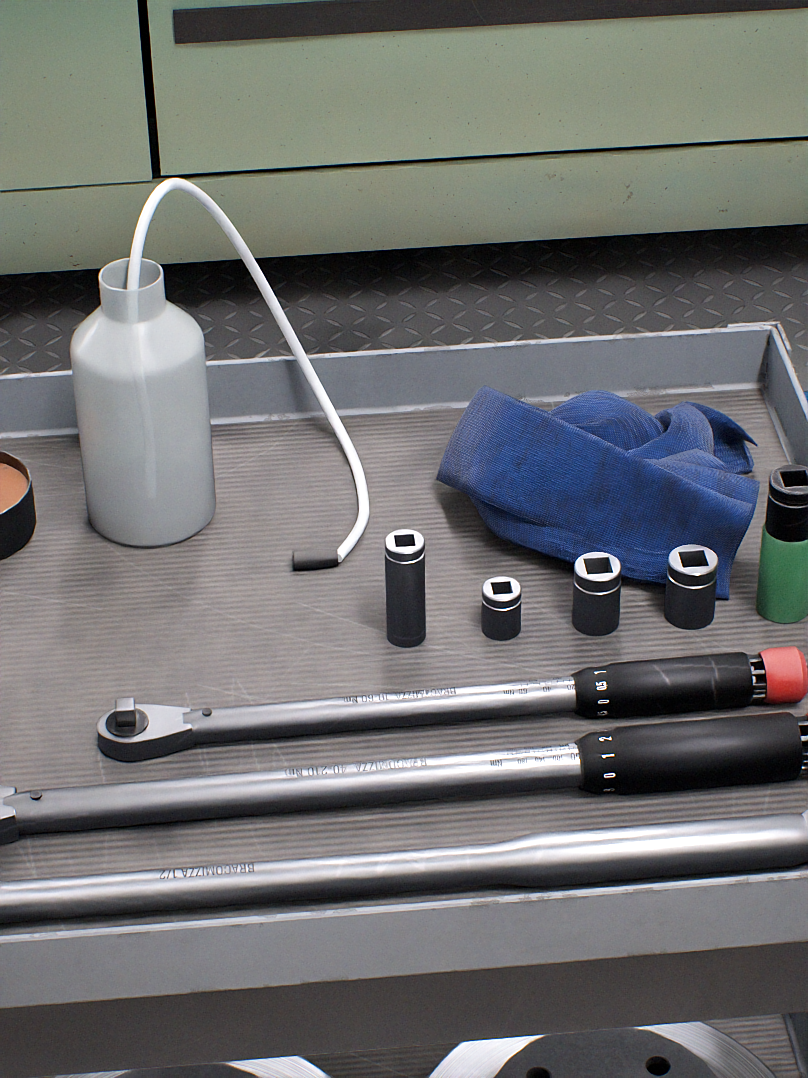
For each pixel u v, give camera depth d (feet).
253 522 4.564
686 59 8.818
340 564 4.461
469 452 4.486
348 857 3.768
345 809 3.953
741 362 4.876
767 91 8.957
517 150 8.994
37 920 3.765
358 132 8.889
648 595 4.379
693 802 3.956
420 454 4.730
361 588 4.405
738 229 10.051
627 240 9.990
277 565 4.461
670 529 4.354
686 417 4.557
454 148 8.965
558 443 4.368
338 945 3.629
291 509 4.595
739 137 9.056
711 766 3.923
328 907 3.781
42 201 8.933
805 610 4.311
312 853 3.875
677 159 9.092
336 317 9.551
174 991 3.652
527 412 4.410
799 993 3.942
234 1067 4.823
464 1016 3.894
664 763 3.916
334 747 4.071
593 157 9.049
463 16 8.593
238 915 3.770
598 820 3.926
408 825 3.922
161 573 4.446
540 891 3.803
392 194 9.072
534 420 4.399
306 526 4.553
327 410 4.743
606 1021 3.935
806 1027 4.944
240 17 8.508
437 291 9.695
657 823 3.816
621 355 4.838
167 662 4.248
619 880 3.805
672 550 4.283
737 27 8.753
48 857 3.874
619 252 9.916
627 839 3.780
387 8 8.545
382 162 9.082
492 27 8.655
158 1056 3.879
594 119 8.956
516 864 3.765
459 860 3.765
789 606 4.286
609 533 4.371
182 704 4.161
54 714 4.144
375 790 3.907
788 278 9.744
